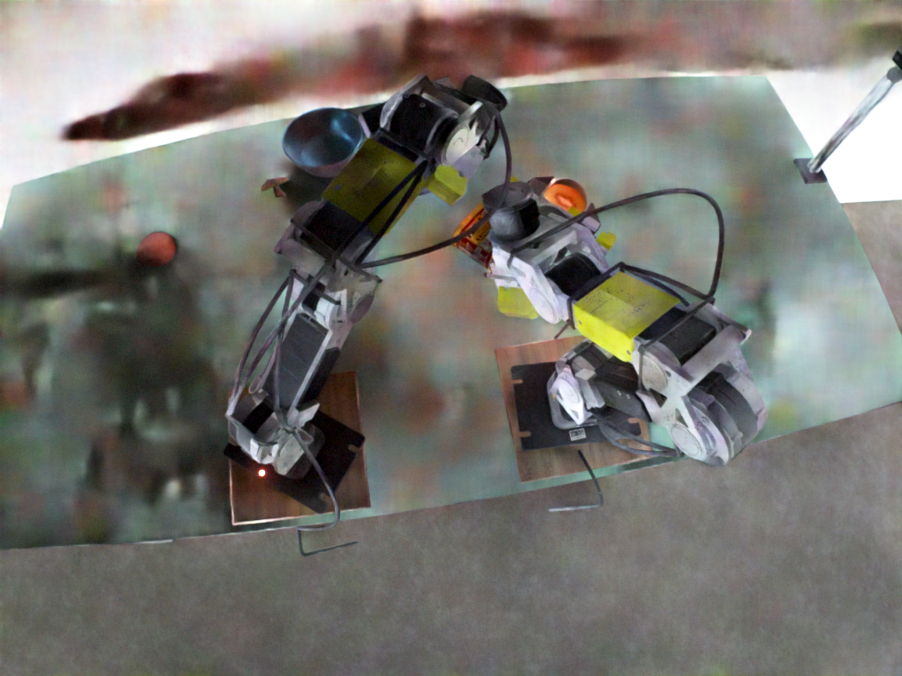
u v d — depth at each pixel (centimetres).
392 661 123.7
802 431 143.2
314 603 129.3
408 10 86.9
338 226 46.5
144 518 68.6
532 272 49.7
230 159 92.3
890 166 152.3
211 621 127.1
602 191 87.9
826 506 134.5
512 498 138.9
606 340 45.9
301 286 50.8
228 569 132.4
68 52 78.6
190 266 83.9
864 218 172.2
